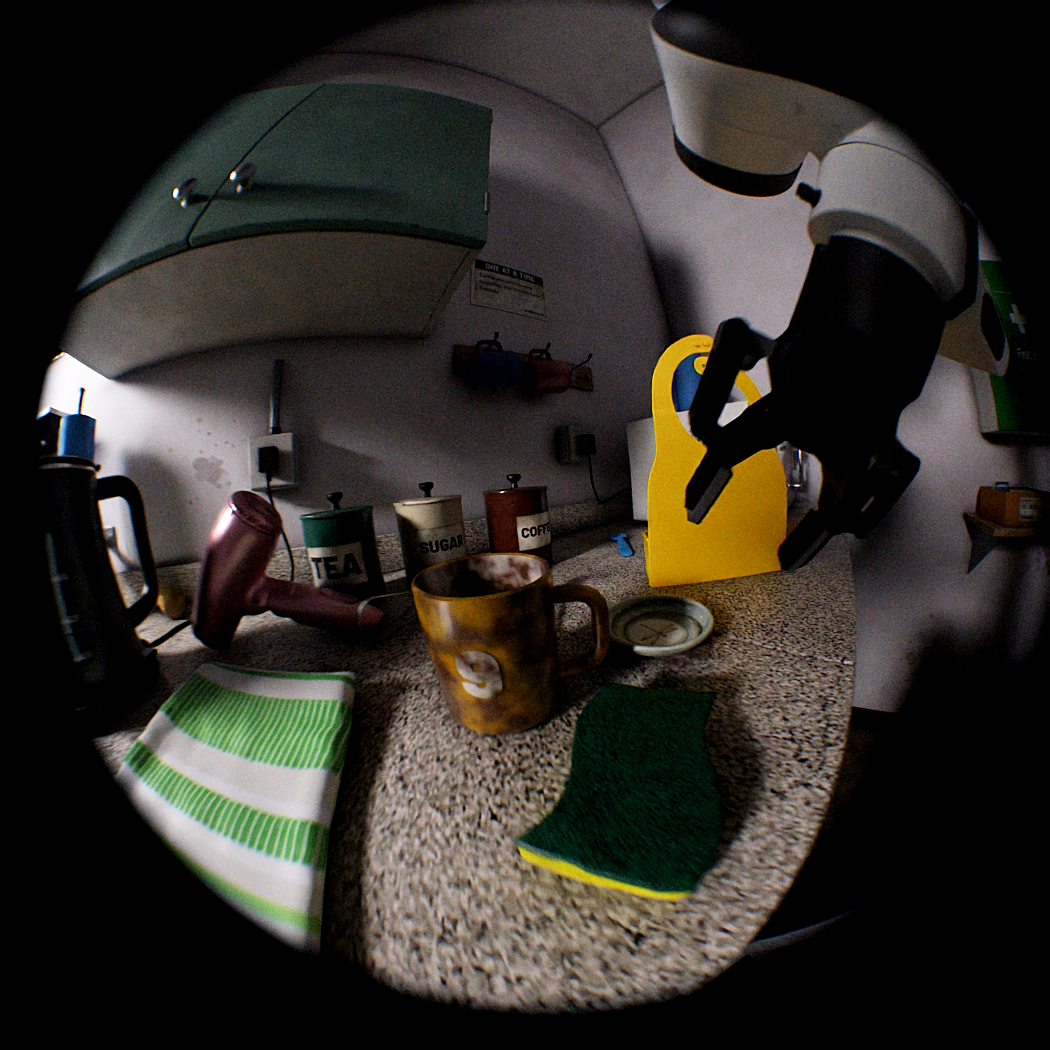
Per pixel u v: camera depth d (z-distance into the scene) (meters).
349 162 0.138
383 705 0.150
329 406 0.415
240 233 0.097
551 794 0.091
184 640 0.133
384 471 0.486
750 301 0.764
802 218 0.443
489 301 0.592
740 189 0.094
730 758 0.089
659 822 0.054
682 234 0.879
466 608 0.121
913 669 0.323
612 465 0.844
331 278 0.253
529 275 0.655
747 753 0.088
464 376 0.572
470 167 0.239
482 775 0.103
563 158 0.730
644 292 0.987
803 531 0.129
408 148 0.176
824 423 0.090
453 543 0.401
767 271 0.663
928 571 0.349
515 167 0.596
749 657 0.166
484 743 0.126
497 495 0.435
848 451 0.087
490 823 0.073
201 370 0.236
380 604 0.331
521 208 0.627
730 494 0.309
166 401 0.189
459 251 0.282
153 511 0.185
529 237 0.651
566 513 0.716
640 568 0.410
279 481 0.333
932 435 0.324
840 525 0.103
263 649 0.181
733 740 0.100
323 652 0.203
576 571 0.430
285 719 0.097
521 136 0.591
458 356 0.552
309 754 0.080
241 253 0.123
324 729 0.100
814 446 0.097
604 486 0.824
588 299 0.790
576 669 0.162
